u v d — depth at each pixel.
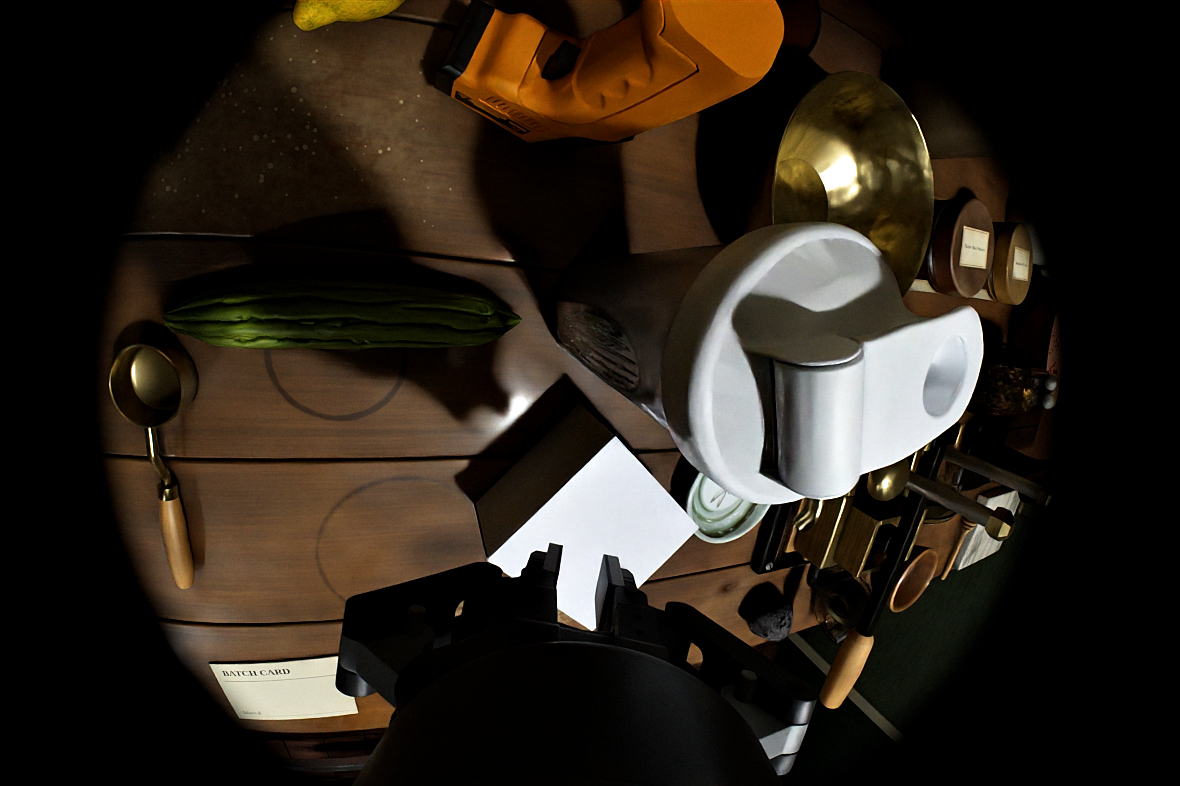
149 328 0.201
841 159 0.307
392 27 0.205
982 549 0.626
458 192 0.241
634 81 0.146
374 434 0.261
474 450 0.287
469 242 0.251
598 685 0.056
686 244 0.300
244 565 0.253
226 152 0.194
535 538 0.246
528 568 0.155
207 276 0.207
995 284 0.353
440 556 0.300
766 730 0.094
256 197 0.206
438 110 0.225
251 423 0.234
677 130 0.275
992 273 0.350
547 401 0.295
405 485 0.277
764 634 0.407
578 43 0.180
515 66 0.185
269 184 0.207
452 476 0.287
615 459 0.250
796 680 0.104
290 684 0.283
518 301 0.270
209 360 0.218
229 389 0.225
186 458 0.228
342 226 0.225
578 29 0.236
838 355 0.089
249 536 0.250
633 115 0.167
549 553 0.178
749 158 0.298
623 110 0.167
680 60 0.125
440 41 0.215
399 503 0.279
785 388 0.097
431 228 0.242
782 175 0.304
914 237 0.297
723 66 0.120
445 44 0.216
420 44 0.212
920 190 0.286
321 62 0.198
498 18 0.185
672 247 0.296
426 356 0.260
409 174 0.230
